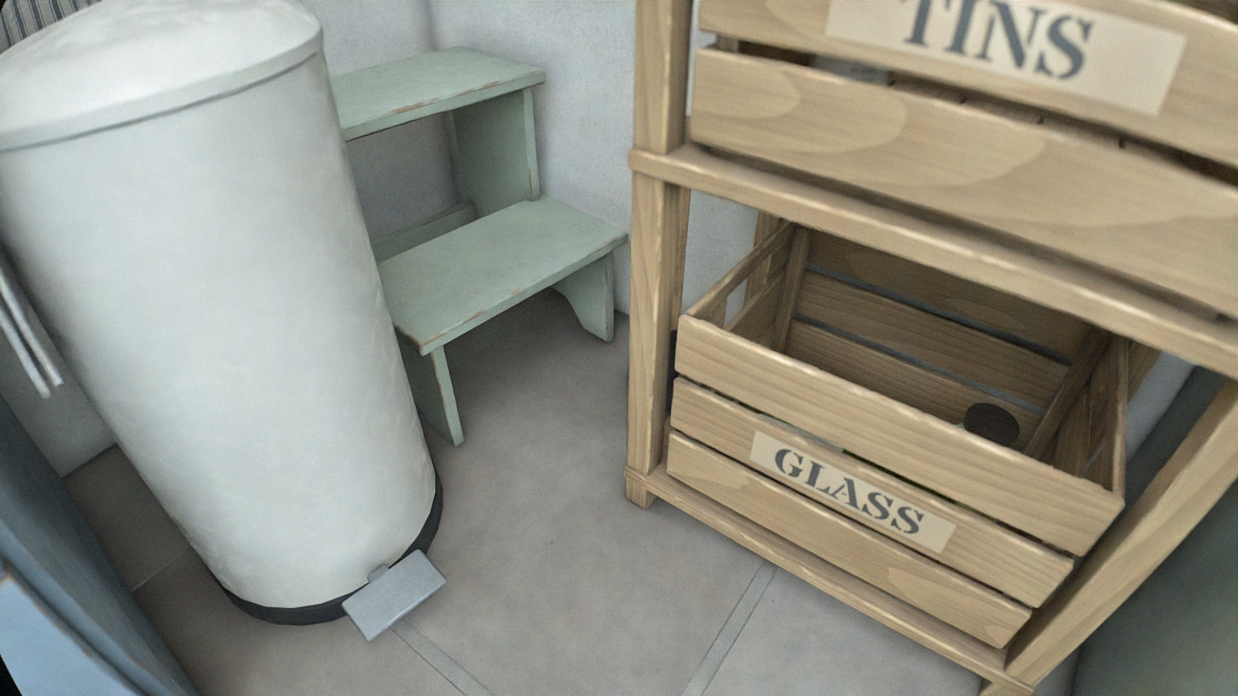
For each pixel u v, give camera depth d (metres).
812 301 0.854
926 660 0.656
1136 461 0.695
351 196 0.529
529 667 0.645
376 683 0.622
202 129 0.368
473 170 1.109
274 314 0.462
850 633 0.682
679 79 0.481
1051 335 0.685
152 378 0.433
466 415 0.936
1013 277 0.387
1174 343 0.345
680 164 0.497
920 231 0.417
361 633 0.604
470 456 0.873
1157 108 0.304
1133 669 0.471
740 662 0.656
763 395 0.591
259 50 0.385
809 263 0.870
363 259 0.555
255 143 0.402
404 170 1.143
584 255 0.908
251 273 0.434
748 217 0.890
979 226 0.412
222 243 0.409
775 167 0.483
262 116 0.401
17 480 0.441
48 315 0.399
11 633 0.298
